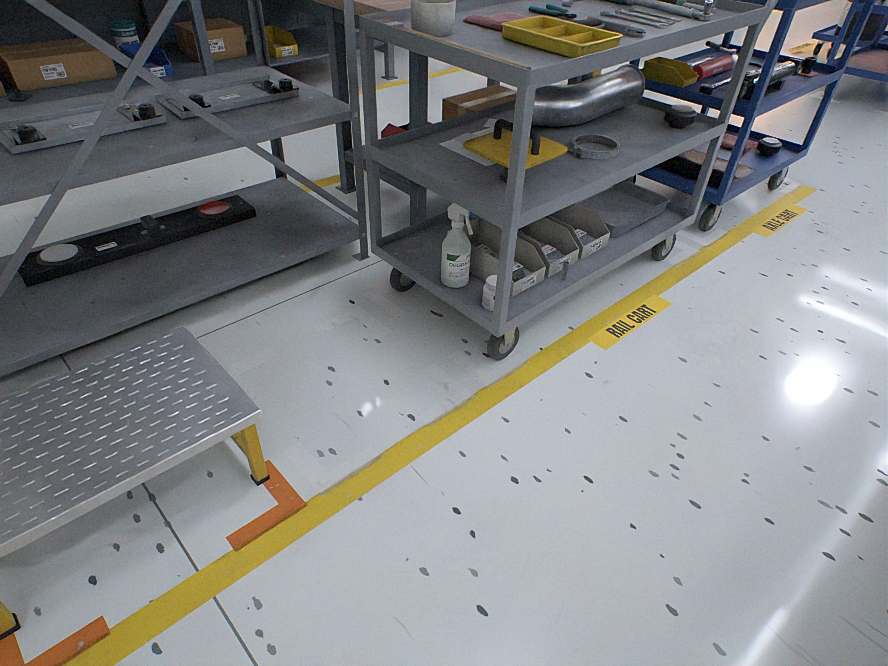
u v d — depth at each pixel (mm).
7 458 1208
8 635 1188
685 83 2344
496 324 1666
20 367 1634
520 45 1506
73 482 1169
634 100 2138
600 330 1997
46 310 1791
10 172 1494
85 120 1759
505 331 1699
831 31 4910
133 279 1930
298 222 2256
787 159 2647
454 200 1582
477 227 2021
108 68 3177
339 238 2175
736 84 1929
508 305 1792
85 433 1262
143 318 1802
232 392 1370
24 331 1713
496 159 1559
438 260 1975
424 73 2077
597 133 1985
